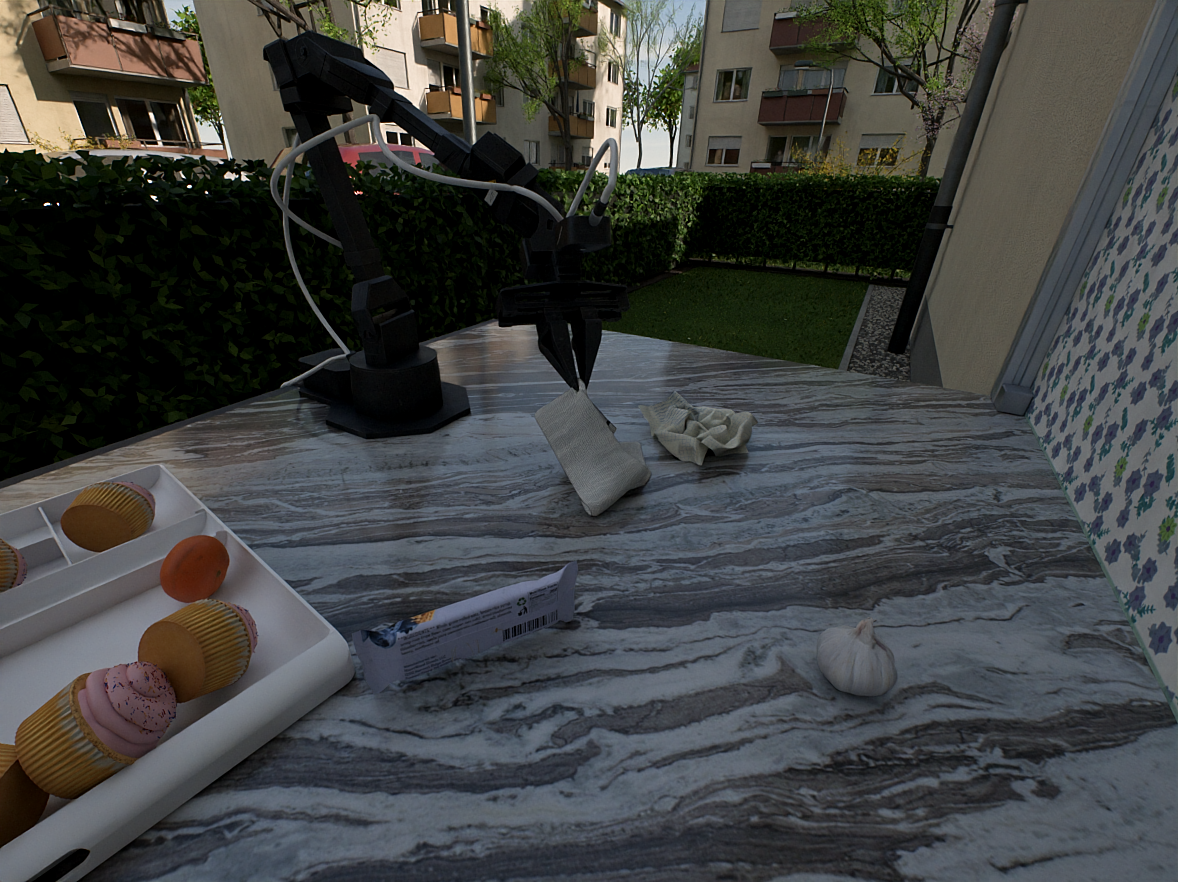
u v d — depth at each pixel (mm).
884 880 256
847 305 4797
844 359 3337
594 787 296
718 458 651
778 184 6211
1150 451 450
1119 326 571
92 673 283
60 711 260
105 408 1765
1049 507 562
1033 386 788
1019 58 2334
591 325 551
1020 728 330
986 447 690
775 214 6366
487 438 691
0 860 233
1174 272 491
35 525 492
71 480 580
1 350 1560
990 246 1792
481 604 350
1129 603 418
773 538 506
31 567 444
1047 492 590
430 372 726
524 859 263
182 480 584
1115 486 489
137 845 264
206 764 286
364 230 671
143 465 613
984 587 448
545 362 979
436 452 653
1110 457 512
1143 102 628
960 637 397
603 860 263
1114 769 306
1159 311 498
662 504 557
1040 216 1269
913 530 521
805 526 525
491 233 3370
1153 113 622
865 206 5863
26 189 1444
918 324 3492
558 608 385
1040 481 612
